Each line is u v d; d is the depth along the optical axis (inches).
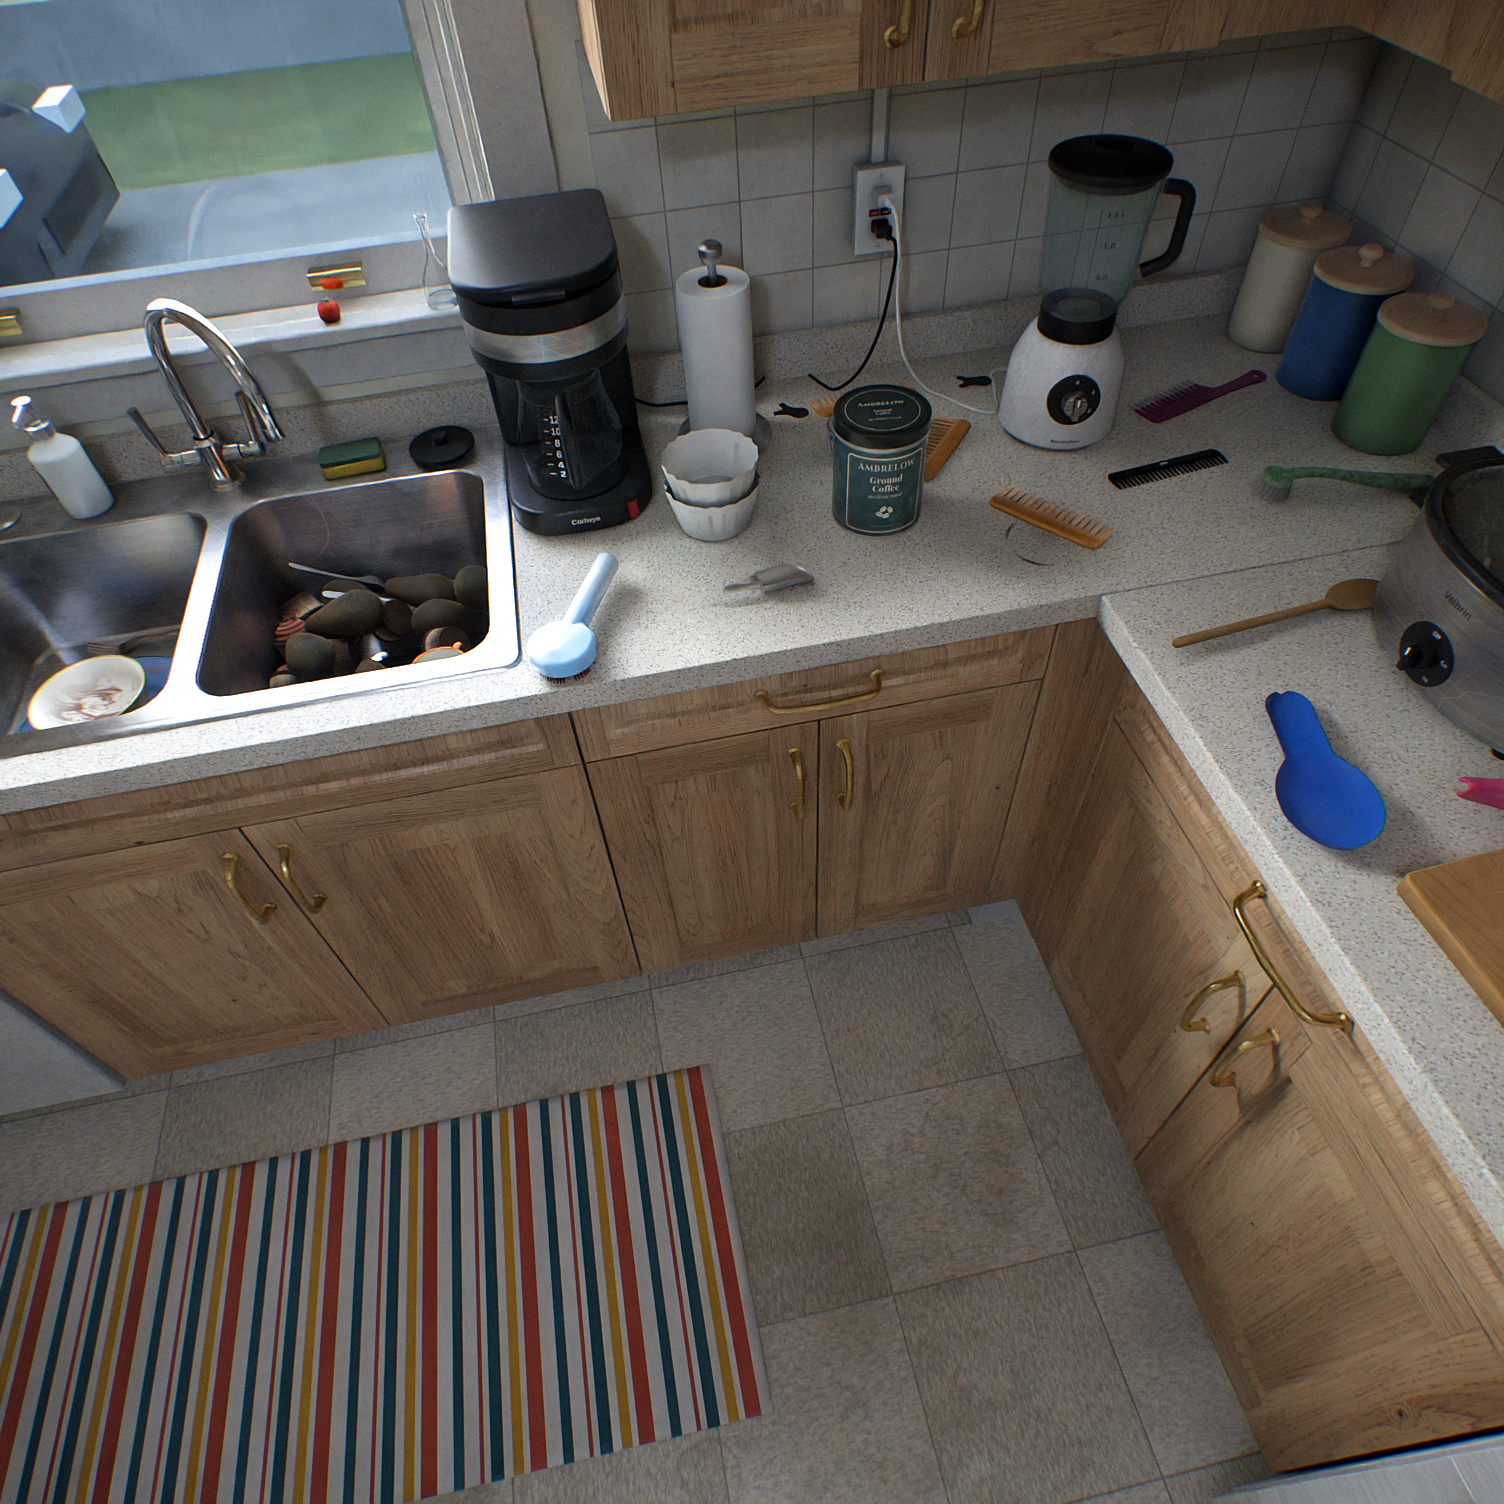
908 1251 62.49
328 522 58.69
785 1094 69.40
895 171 54.16
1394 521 50.78
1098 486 53.93
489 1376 58.98
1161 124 56.15
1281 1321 47.07
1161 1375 57.51
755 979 75.25
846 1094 69.18
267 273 54.65
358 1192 66.28
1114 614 47.39
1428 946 35.35
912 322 61.62
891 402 49.13
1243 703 43.26
